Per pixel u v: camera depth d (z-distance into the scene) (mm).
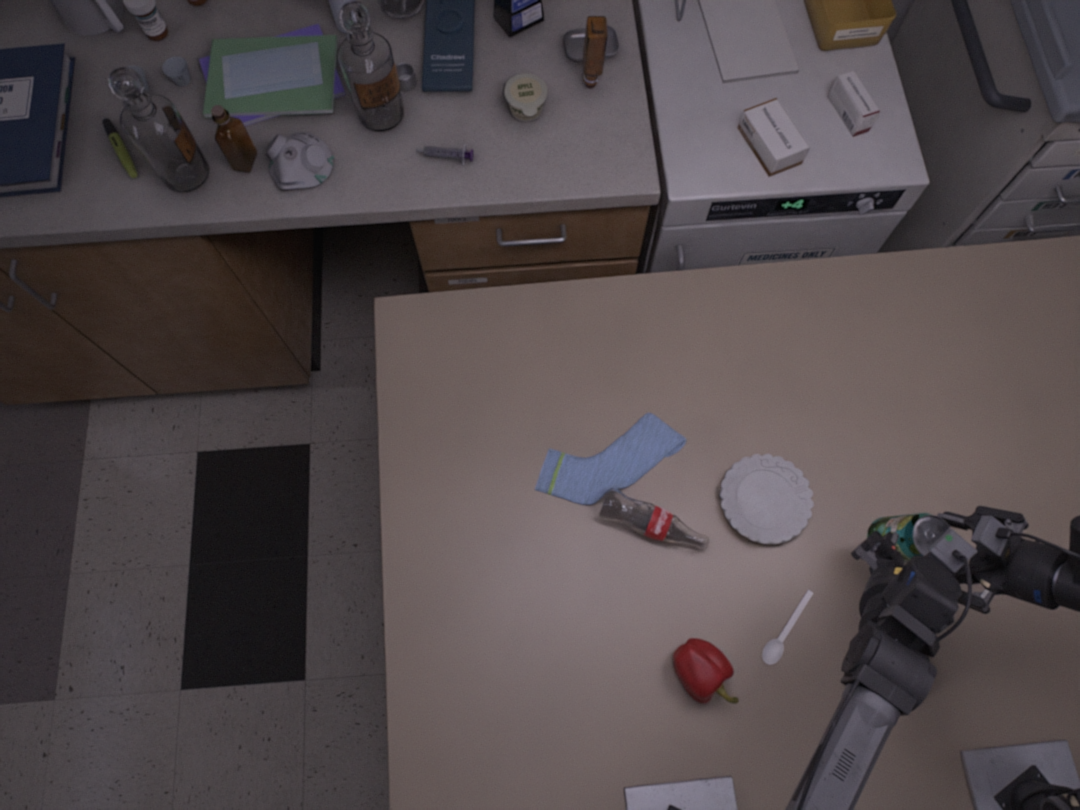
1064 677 1227
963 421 1367
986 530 962
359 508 2124
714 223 1548
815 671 1231
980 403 1378
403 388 1389
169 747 1927
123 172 1412
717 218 1522
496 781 1180
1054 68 1302
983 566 1022
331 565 2073
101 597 2047
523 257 1606
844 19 1591
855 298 1446
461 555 1292
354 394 2233
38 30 1521
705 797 1161
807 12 1597
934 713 1210
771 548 1295
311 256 2246
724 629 1252
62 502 2131
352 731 1939
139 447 2182
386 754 1921
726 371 1399
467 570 1284
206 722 1946
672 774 1183
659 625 1255
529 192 1396
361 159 1420
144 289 1611
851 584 1275
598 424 1367
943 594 826
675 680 1227
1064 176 1486
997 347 1413
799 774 1182
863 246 1666
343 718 1949
